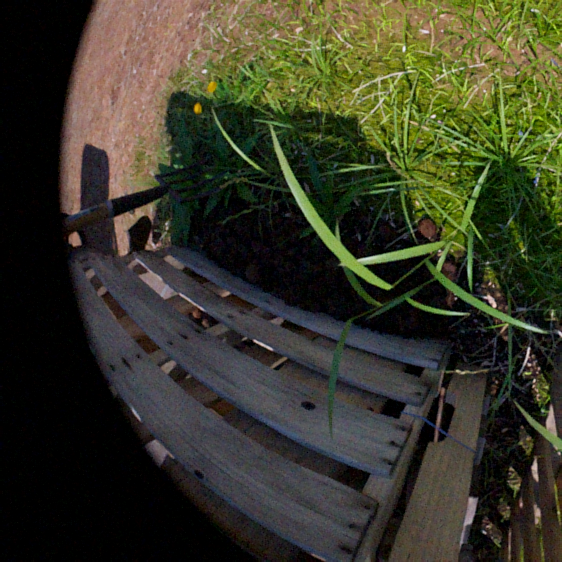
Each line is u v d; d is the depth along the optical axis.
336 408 0.425
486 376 0.792
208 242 0.739
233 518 0.144
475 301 0.342
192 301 0.522
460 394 0.680
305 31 0.795
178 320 0.419
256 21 0.798
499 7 0.808
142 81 0.844
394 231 0.833
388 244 0.841
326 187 0.794
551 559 0.346
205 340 0.419
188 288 0.550
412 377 0.594
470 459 0.469
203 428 0.232
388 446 0.380
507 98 0.813
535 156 0.839
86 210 0.282
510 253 0.832
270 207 0.793
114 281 0.356
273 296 0.727
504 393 0.831
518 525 0.676
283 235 0.783
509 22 0.825
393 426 0.430
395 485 0.332
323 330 0.667
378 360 0.663
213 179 0.722
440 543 0.266
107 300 0.358
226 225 0.778
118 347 0.222
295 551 0.153
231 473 0.193
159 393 0.224
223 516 0.134
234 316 0.552
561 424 0.603
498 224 0.838
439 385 0.690
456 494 0.375
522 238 0.822
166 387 0.247
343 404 0.442
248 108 0.849
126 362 0.213
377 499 0.281
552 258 0.828
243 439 0.262
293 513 0.190
